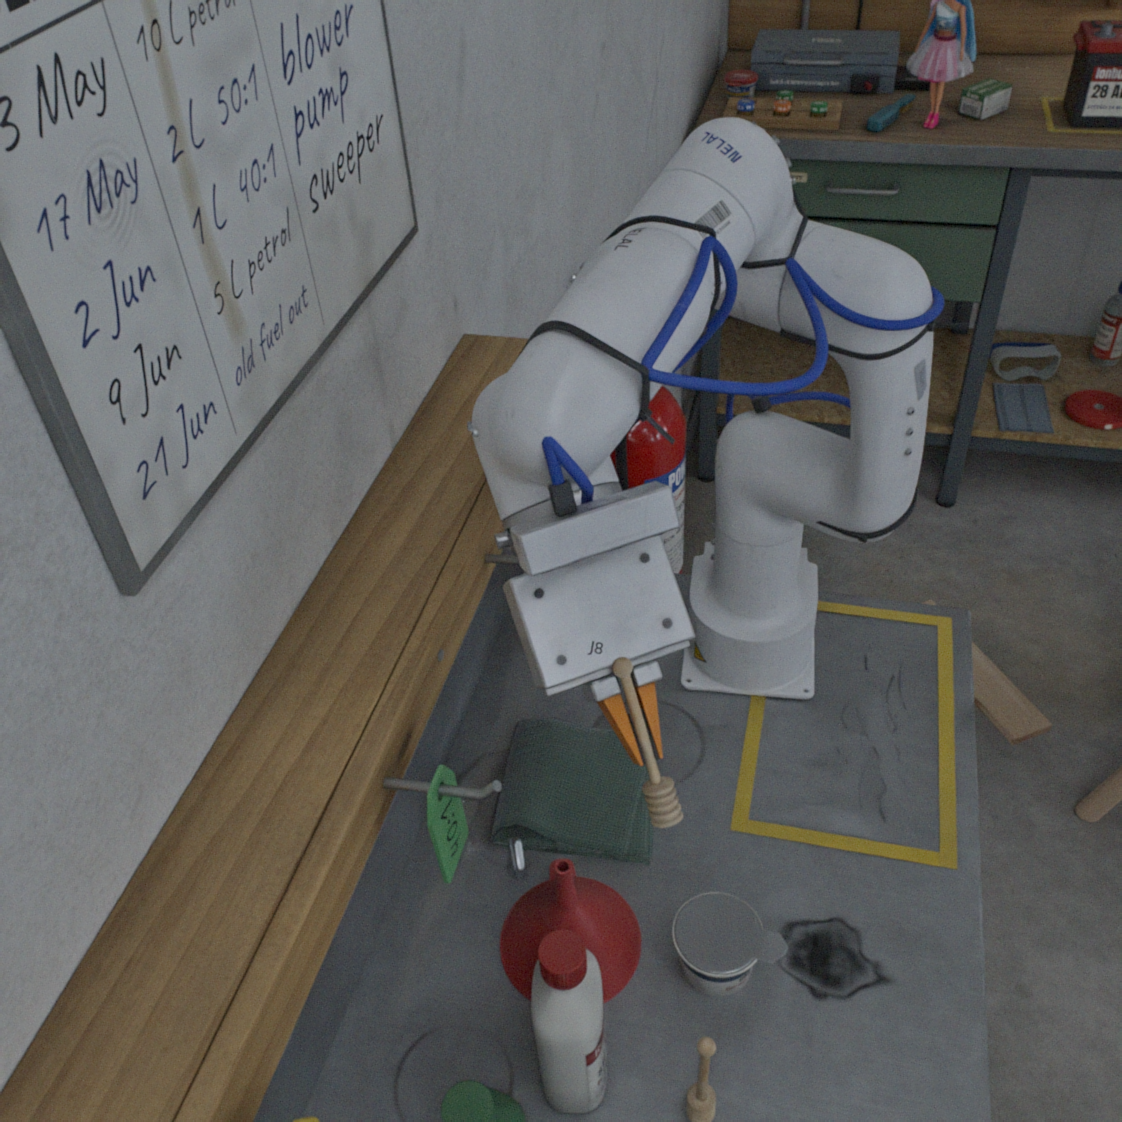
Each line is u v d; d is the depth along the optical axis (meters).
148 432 0.559
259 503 0.700
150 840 0.624
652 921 0.891
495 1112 0.632
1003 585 2.440
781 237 0.748
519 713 1.067
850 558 2.537
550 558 0.589
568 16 1.271
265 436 0.698
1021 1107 1.612
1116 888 1.868
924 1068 0.791
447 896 0.920
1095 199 2.597
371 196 0.784
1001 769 2.067
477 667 1.087
